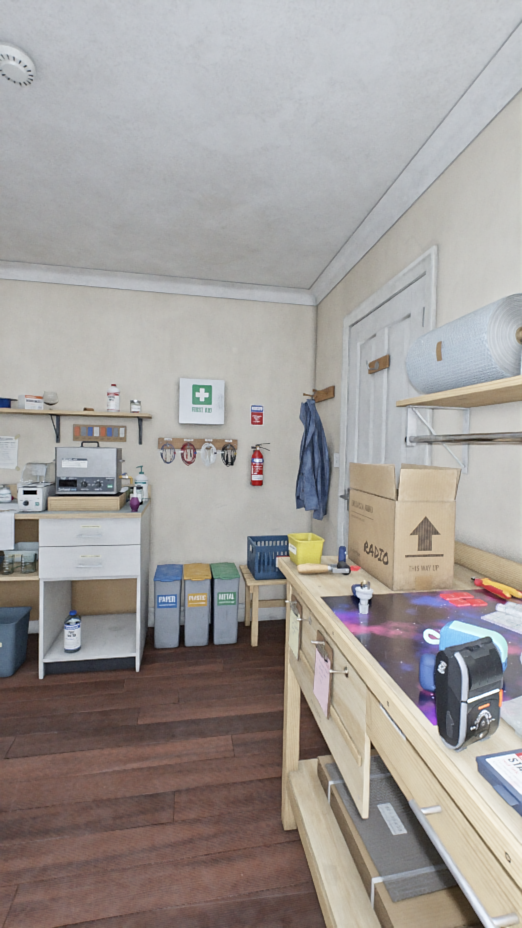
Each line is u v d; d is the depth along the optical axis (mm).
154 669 2294
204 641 2574
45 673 2220
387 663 710
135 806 1426
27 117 1408
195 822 1370
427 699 610
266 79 1242
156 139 1496
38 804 1425
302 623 1200
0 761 1614
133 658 2301
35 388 2663
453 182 1459
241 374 2901
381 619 892
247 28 1091
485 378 1049
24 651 2332
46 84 1276
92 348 2717
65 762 1615
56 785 1506
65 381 2694
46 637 2231
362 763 789
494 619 895
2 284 2608
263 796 1478
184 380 2710
